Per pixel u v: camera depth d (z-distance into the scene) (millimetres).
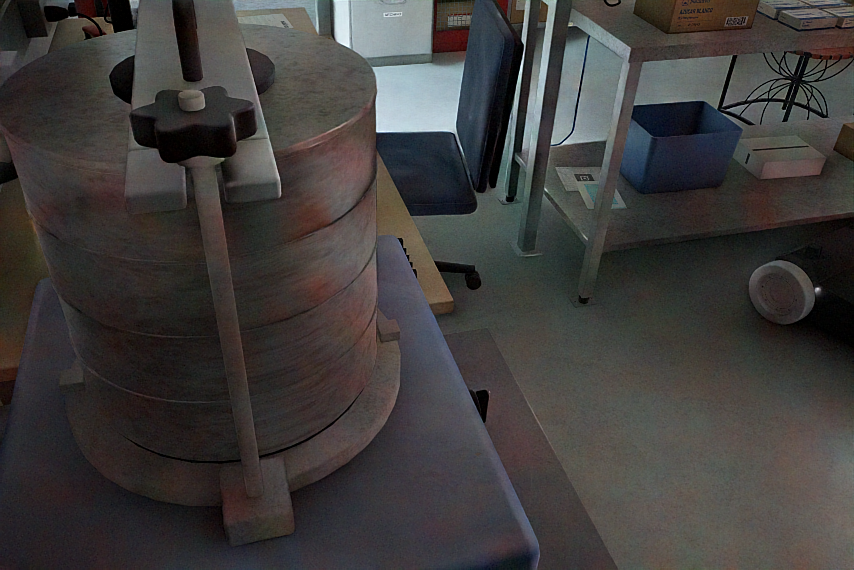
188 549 450
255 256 380
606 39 1966
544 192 2558
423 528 467
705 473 1856
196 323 394
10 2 1646
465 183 2075
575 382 2103
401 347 604
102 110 381
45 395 549
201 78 377
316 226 394
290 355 430
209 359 410
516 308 2367
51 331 606
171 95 303
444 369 585
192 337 398
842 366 2194
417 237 1330
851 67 4263
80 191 352
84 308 408
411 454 515
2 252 1252
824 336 2304
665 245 2691
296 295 408
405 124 3451
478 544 459
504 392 798
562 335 2267
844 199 2558
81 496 478
